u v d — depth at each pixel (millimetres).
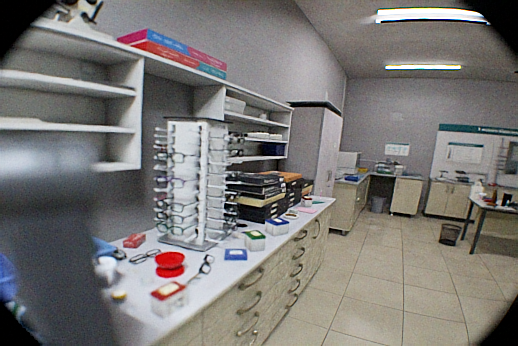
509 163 3997
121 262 920
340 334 1513
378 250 2925
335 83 4122
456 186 4185
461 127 4287
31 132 753
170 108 1272
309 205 1952
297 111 2386
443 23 2338
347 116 5242
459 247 3053
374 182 5192
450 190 4239
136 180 1171
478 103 4126
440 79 4351
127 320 610
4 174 168
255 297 1110
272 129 2240
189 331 712
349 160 3956
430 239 3342
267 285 1215
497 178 4135
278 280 1355
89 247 215
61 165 199
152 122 1192
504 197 2686
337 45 3390
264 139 1806
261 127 2137
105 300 217
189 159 1038
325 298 1926
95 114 939
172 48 963
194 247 1069
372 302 1878
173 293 649
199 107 1388
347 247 2985
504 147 3902
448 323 1577
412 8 2150
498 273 2296
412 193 4300
